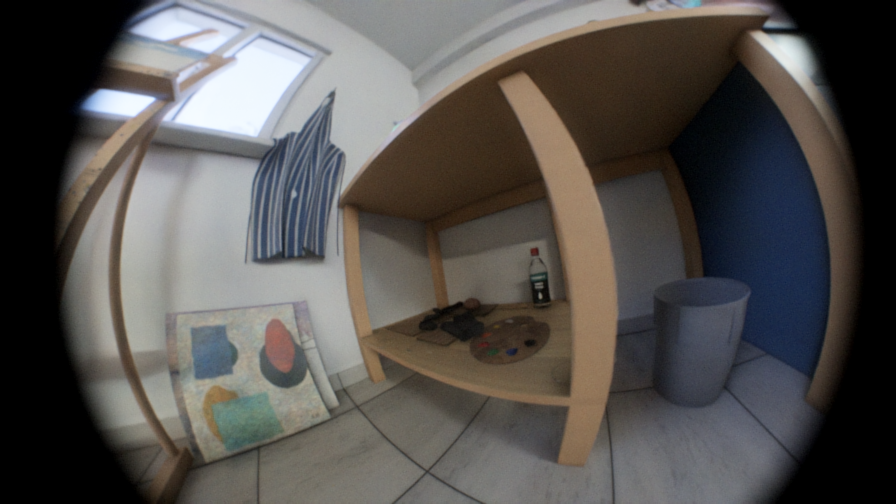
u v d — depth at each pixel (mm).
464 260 927
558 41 103
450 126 317
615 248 504
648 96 134
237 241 239
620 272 489
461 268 939
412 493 94
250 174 266
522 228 743
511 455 172
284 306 334
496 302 816
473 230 894
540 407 293
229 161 184
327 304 491
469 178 579
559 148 161
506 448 193
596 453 105
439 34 800
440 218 950
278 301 338
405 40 803
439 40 873
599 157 442
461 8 519
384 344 443
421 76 1107
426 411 347
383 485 100
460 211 870
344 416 278
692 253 249
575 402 136
